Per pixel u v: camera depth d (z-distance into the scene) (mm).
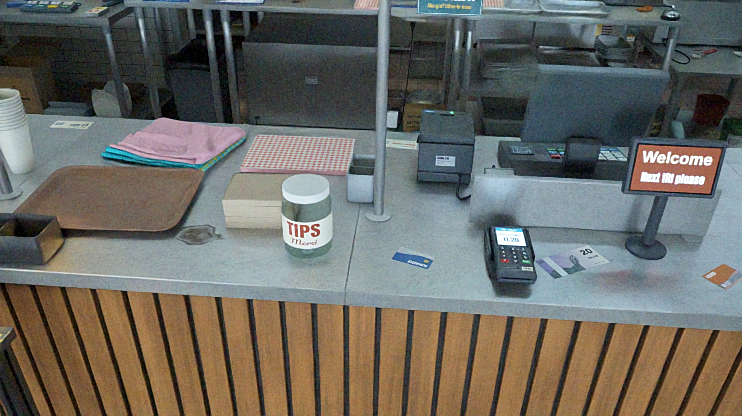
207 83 3365
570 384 1342
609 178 1482
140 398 1488
